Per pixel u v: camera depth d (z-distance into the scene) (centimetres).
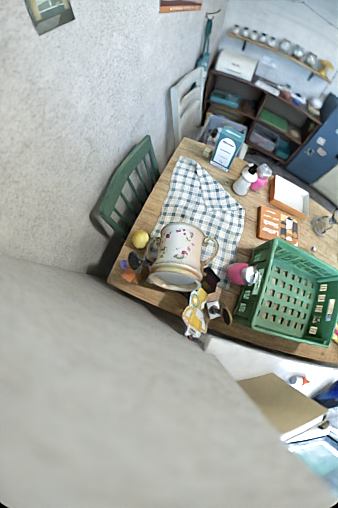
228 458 6.4
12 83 13.6
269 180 75.1
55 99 24.7
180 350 32.0
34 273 32.8
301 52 56.6
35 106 21.5
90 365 14.3
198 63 72.4
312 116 89.1
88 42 19.6
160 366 21.3
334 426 19.9
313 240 68.8
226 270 65.2
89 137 42.5
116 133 53.6
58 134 31.7
